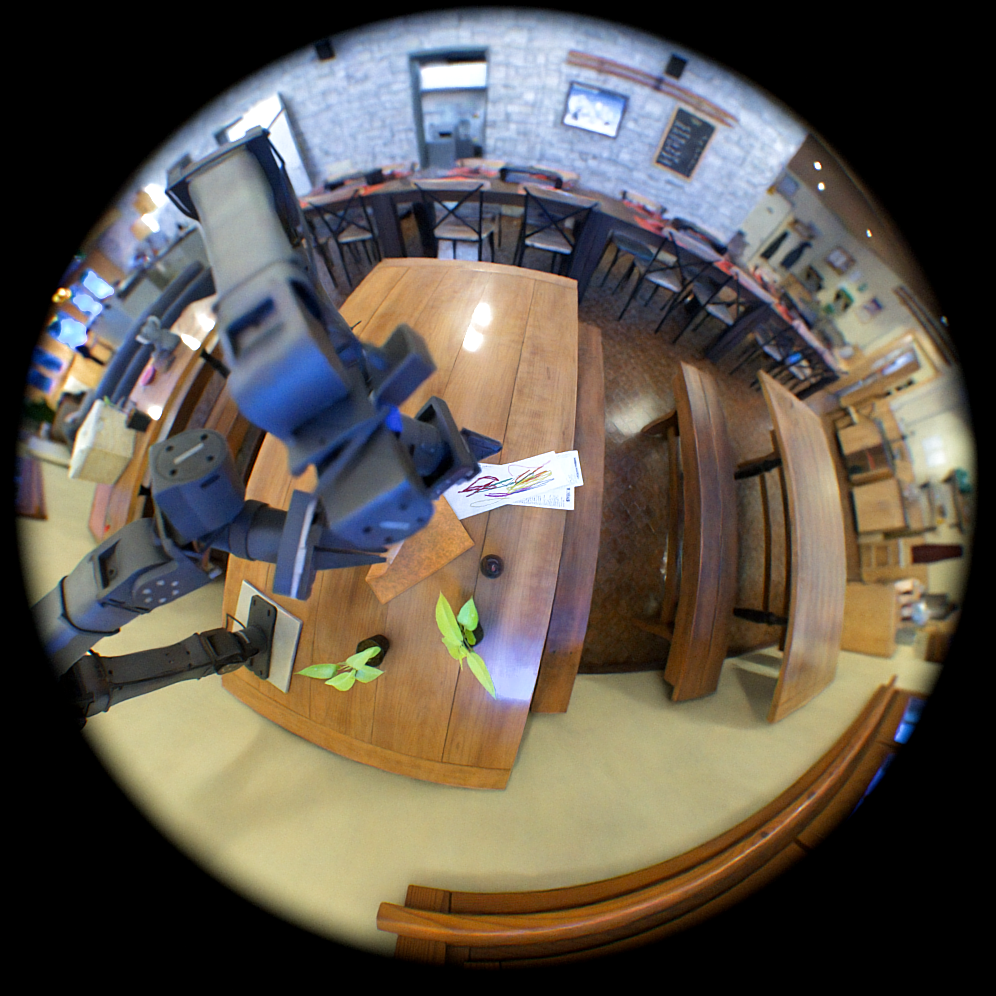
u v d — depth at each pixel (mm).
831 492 542
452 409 467
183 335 516
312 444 118
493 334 528
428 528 400
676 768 309
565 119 826
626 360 1503
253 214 52
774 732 286
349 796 207
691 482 860
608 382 1428
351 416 124
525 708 337
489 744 312
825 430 1795
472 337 521
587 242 1100
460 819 219
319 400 109
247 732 227
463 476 233
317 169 1210
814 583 428
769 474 1403
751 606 1113
